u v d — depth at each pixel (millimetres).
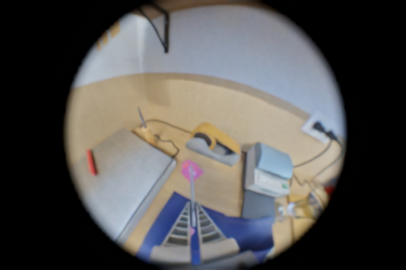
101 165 147
